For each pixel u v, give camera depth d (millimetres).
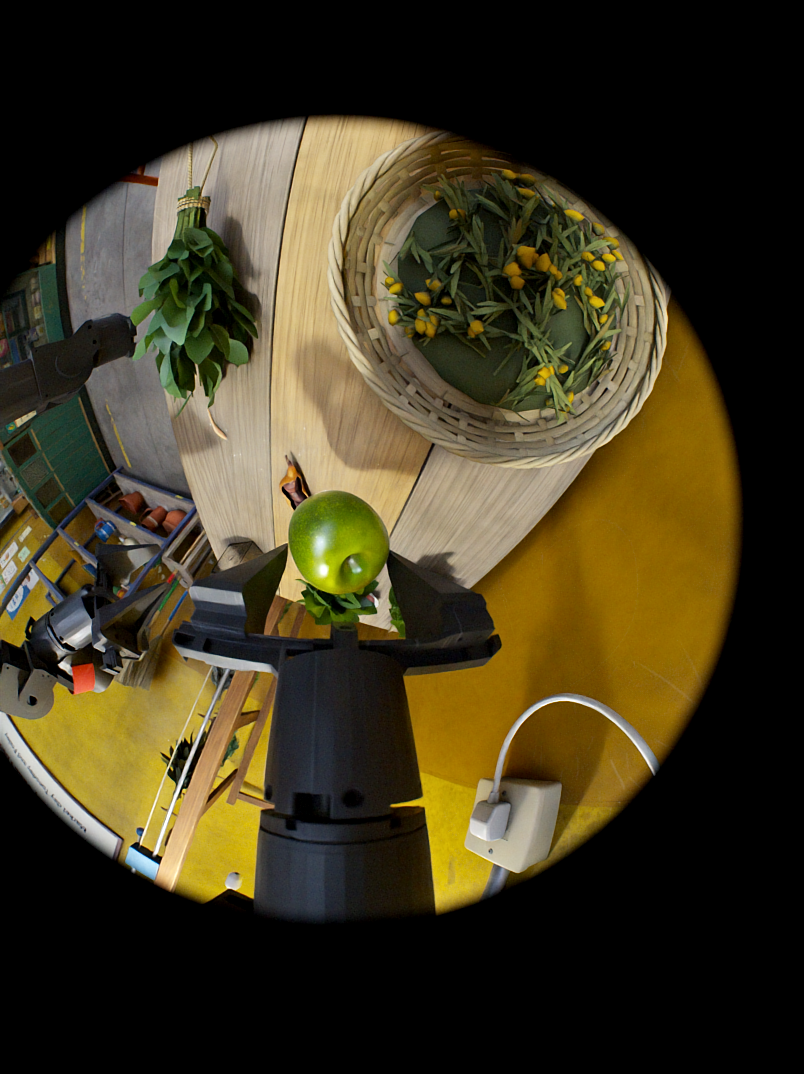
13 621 802
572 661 136
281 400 228
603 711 66
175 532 1423
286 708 68
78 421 1211
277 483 313
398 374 172
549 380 112
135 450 1560
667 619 59
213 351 181
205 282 109
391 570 170
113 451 1657
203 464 324
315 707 64
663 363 59
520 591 254
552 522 228
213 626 102
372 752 51
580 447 133
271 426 254
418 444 225
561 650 155
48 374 101
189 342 132
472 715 234
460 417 184
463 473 231
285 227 104
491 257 74
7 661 66
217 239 92
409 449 232
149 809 487
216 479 340
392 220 89
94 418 1385
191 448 307
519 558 278
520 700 174
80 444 1308
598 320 64
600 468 159
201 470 335
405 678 503
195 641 98
